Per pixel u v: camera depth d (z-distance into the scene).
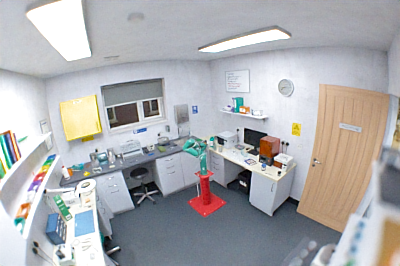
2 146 0.395
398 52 0.432
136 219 2.225
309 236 1.627
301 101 1.964
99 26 0.759
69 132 1.824
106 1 0.501
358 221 0.436
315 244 0.798
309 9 0.663
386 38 0.540
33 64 0.802
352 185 1.376
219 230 2.036
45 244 0.638
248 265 1.426
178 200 2.731
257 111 2.469
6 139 0.458
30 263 0.285
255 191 2.293
